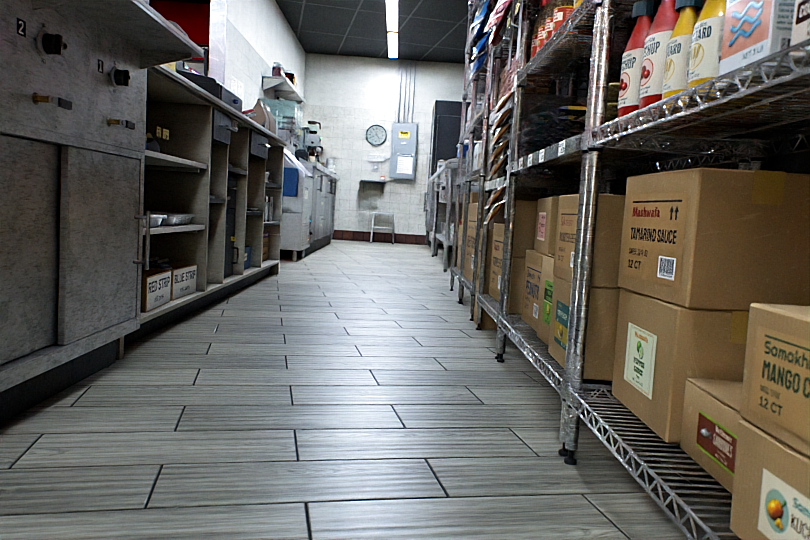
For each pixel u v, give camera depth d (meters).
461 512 1.124
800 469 0.643
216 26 5.460
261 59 6.895
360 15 7.799
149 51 1.879
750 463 0.728
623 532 1.096
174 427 1.454
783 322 0.681
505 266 2.267
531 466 1.351
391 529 1.050
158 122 2.804
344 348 2.361
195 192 2.831
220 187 3.139
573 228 1.507
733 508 0.758
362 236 10.120
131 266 1.907
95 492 1.121
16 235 1.373
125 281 1.872
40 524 1.008
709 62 0.924
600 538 1.066
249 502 1.114
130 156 1.851
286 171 5.624
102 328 1.743
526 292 2.170
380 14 7.709
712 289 1.027
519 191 2.887
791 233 1.028
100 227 1.695
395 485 1.216
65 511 1.052
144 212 2.490
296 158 6.372
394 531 1.044
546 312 1.834
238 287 3.747
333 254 6.963
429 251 8.563
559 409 1.769
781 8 0.757
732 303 1.031
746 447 0.737
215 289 3.036
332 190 8.204
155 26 1.615
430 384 1.940
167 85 2.372
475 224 3.330
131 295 1.920
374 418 1.594
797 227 1.028
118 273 1.821
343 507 1.115
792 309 0.705
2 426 1.406
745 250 1.025
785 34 0.759
